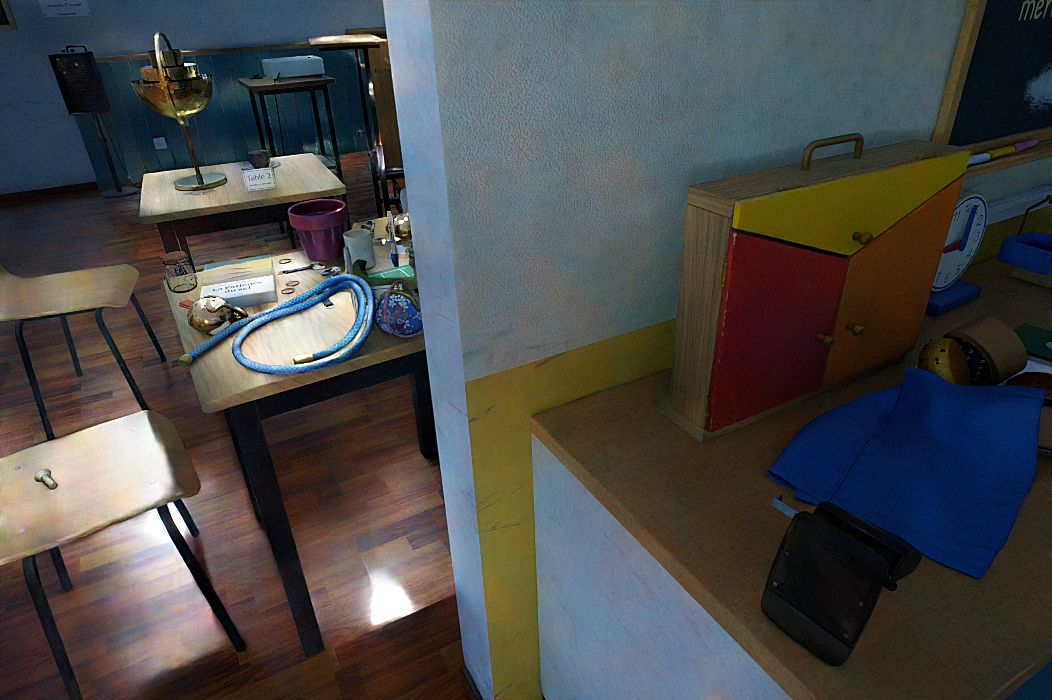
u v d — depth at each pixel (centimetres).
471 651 132.0
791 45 93.9
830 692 59.2
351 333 122.7
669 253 99.3
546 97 78.8
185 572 174.5
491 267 85.1
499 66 74.5
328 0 563.4
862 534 63.4
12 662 152.4
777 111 97.9
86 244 415.5
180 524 190.5
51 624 124.4
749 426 94.7
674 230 97.8
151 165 550.0
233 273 152.4
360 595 165.8
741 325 83.0
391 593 166.0
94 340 296.6
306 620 145.4
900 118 112.3
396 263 159.3
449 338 91.4
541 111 79.3
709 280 81.4
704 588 69.9
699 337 86.0
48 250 407.9
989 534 74.7
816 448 85.3
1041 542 73.7
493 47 73.2
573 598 103.4
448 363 94.8
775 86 95.6
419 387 199.6
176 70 213.0
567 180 85.1
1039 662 61.7
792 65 95.5
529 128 79.5
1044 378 93.1
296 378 116.2
